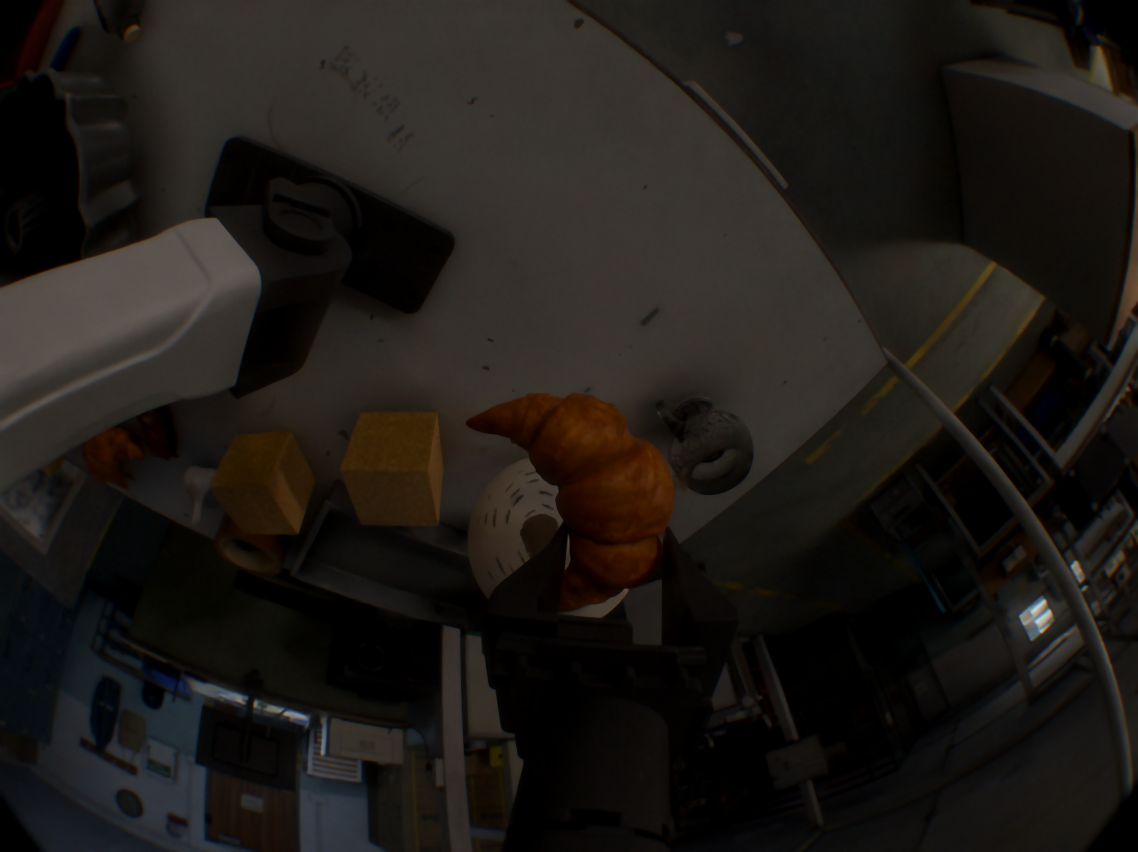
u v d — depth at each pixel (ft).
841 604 12.273
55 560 1.201
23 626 2.231
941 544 11.357
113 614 6.421
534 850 0.250
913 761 8.158
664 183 0.858
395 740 4.708
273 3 0.395
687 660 0.439
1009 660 9.334
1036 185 1.659
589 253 0.961
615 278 1.014
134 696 5.493
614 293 1.042
